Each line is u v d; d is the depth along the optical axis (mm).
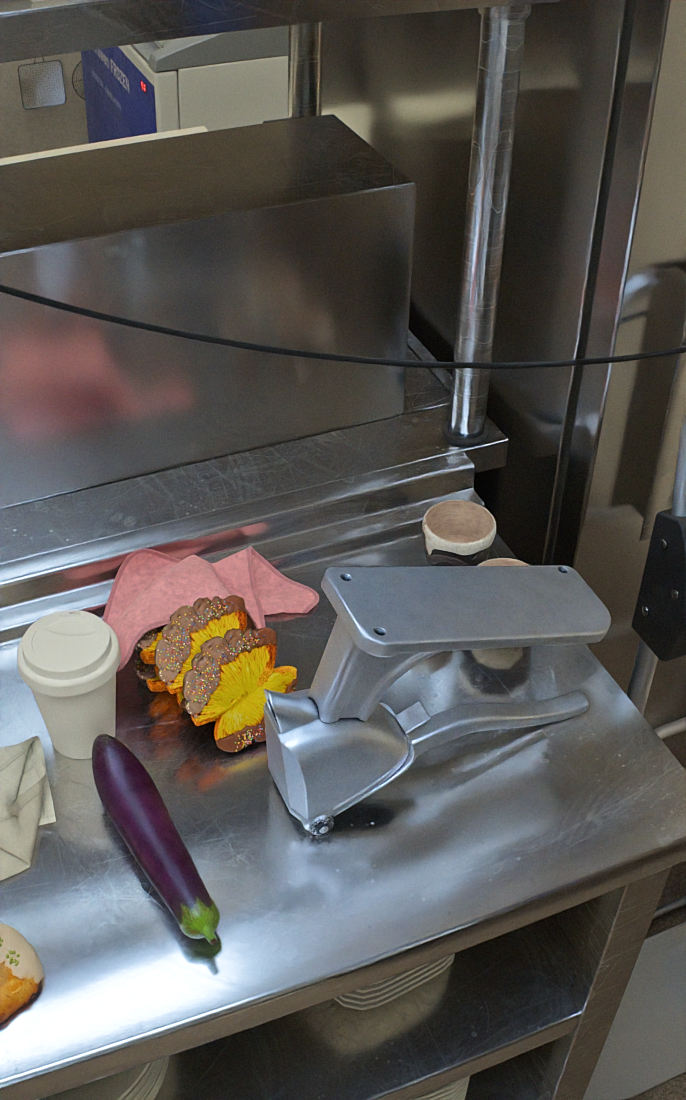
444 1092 1365
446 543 1240
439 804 1070
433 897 996
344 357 1079
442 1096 1375
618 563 1412
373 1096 1201
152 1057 911
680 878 2030
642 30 1015
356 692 988
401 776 1093
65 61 3807
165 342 1247
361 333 1341
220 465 1351
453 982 1305
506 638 972
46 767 1088
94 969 934
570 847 1036
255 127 1363
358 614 938
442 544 1243
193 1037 915
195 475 1337
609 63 1069
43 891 987
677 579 1228
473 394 1353
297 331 1305
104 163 1280
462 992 1295
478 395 1355
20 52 920
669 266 1160
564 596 1049
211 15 963
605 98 1090
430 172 1456
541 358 1327
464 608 988
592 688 1179
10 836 1000
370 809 1064
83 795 1066
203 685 1079
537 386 1351
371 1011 1276
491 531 1253
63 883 994
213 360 1285
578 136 1148
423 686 1177
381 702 1160
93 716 1058
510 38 1095
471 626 970
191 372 1283
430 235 1501
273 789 1078
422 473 1349
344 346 1342
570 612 1031
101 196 1215
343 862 1021
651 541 1256
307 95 1588
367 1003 1262
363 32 1524
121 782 1023
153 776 1085
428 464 1362
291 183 1244
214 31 973
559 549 1402
